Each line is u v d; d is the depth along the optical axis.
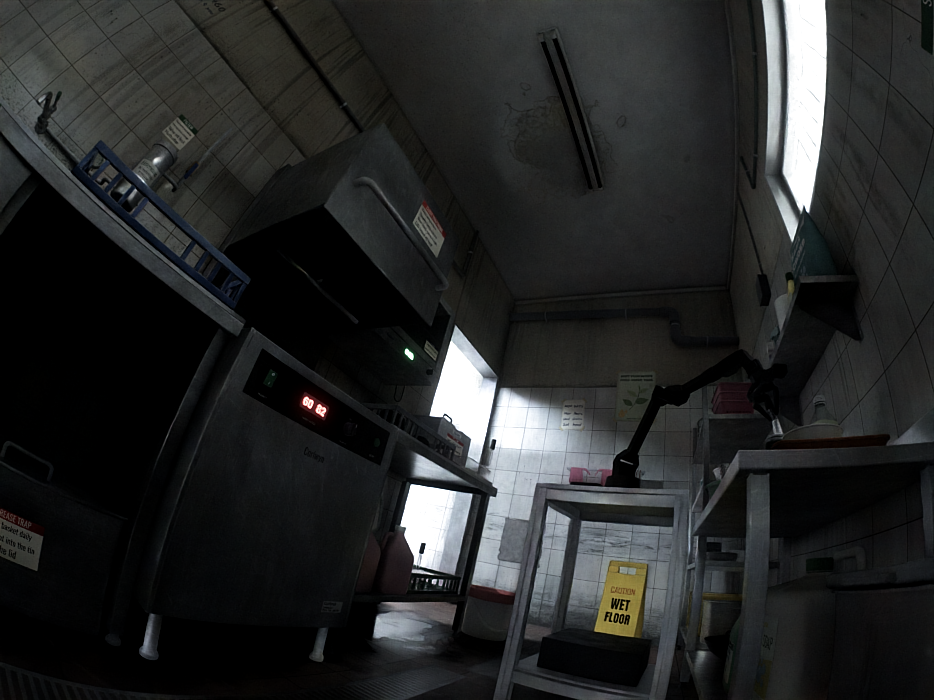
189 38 1.081
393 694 0.867
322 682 0.811
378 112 2.253
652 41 1.717
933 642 0.125
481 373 3.784
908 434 0.562
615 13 1.631
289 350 1.626
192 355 0.958
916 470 0.470
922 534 0.464
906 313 0.603
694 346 3.140
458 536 3.108
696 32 1.583
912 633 0.158
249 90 1.417
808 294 0.955
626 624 2.001
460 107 2.395
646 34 1.690
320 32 1.741
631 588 2.150
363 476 1.183
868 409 0.810
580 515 1.530
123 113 0.926
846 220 0.867
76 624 0.431
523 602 1.051
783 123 1.370
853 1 0.414
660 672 0.784
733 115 1.947
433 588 1.842
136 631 0.606
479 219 3.316
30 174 0.387
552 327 3.873
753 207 2.013
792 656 0.457
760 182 1.764
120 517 0.592
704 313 3.247
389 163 1.323
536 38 1.875
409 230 1.325
